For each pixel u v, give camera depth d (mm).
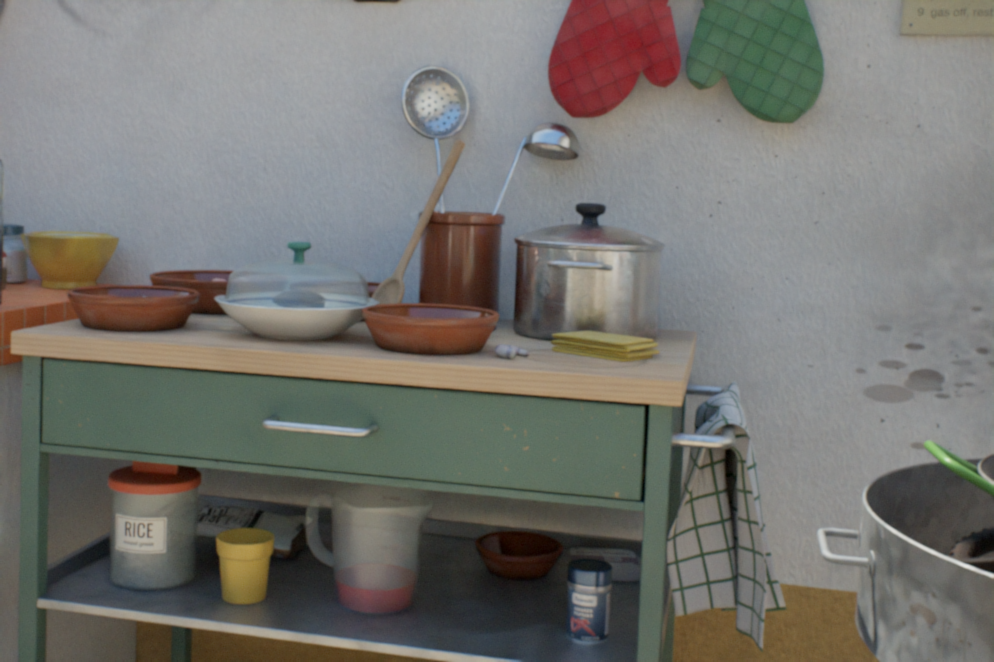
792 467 1758
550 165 1815
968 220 1683
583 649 1386
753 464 1384
